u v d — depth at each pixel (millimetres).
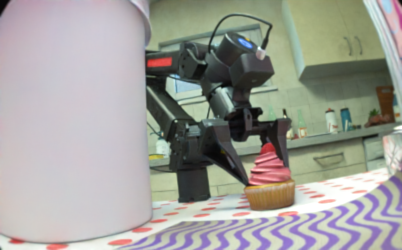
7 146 204
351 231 150
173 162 494
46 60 226
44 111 221
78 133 238
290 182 301
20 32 217
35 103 218
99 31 267
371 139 1295
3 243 164
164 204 496
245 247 168
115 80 280
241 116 380
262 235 191
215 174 1452
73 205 224
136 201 287
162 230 254
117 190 262
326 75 1921
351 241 131
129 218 270
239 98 375
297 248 146
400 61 461
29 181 206
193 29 2211
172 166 497
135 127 306
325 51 1655
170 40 2254
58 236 210
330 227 173
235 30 2207
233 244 179
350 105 1891
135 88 316
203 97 2090
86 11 256
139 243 208
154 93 604
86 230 227
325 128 1912
